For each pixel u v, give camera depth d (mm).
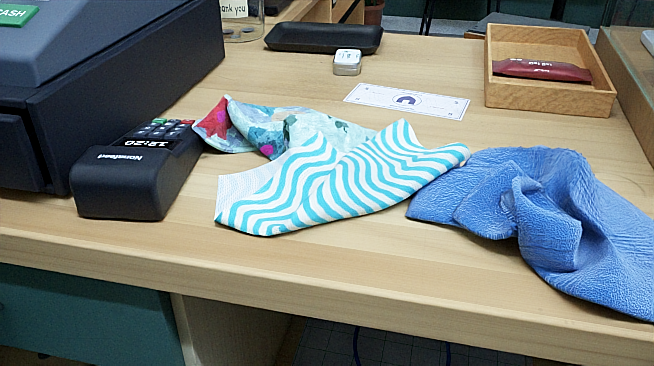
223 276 443
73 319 547
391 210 506
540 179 496
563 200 468
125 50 579
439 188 502
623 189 534
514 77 764
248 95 730
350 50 820
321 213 470
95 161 479
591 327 385
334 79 777
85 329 552
